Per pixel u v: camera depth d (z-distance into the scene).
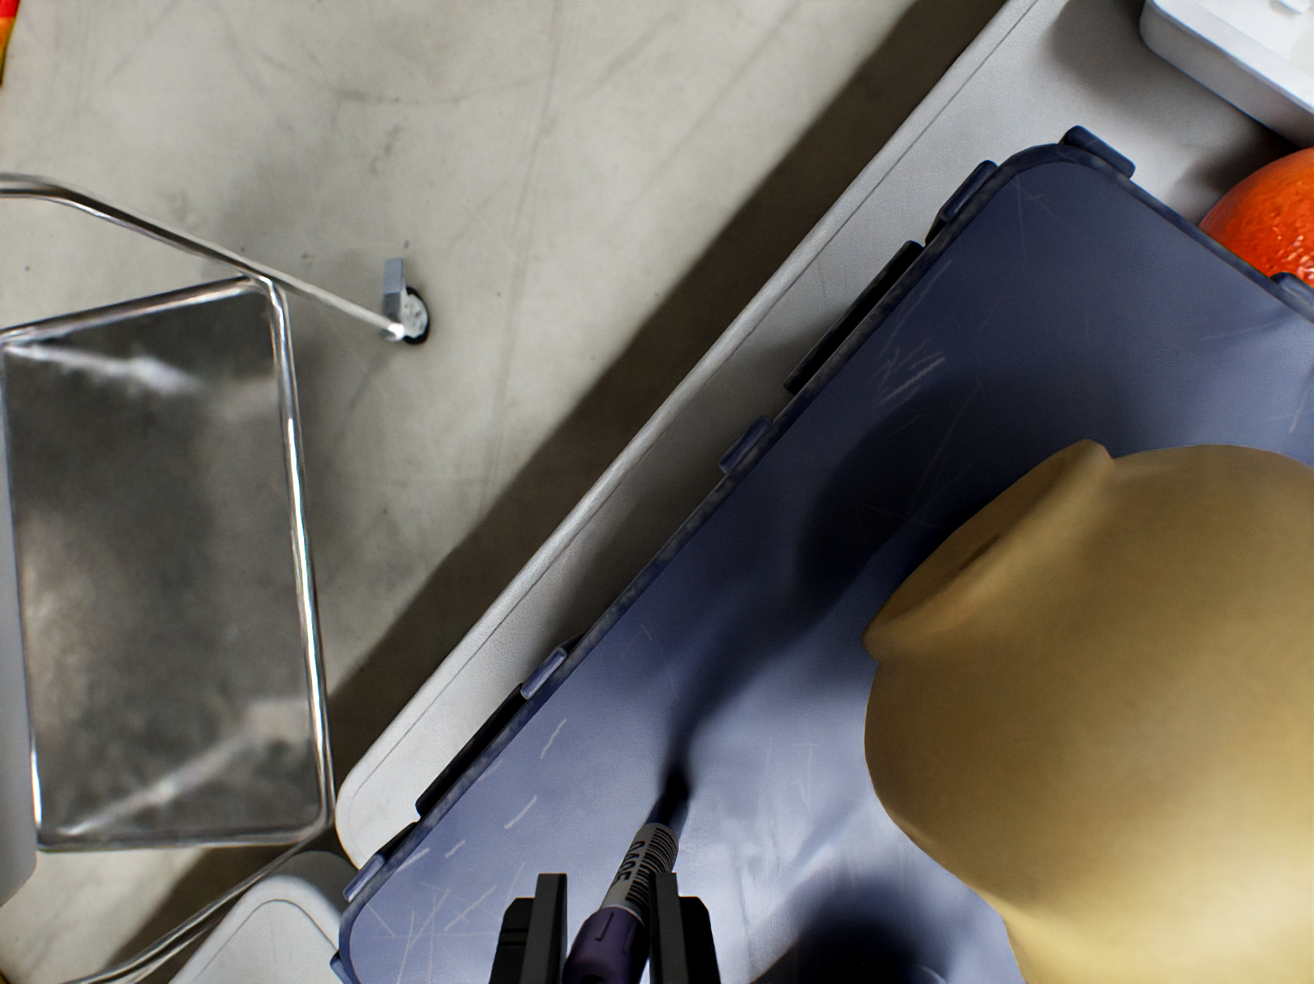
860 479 0.241
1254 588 0.122
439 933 0.271
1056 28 0.386
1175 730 0.119
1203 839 0.121
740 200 1.159
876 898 0.238
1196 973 0.126
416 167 1.282
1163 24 0.349
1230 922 0.122
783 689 0.246
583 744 0.260
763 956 0.246
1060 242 0.229
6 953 1.446
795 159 1.142
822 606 0.243
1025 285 0.231
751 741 0.248
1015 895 0.145
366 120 1.305
